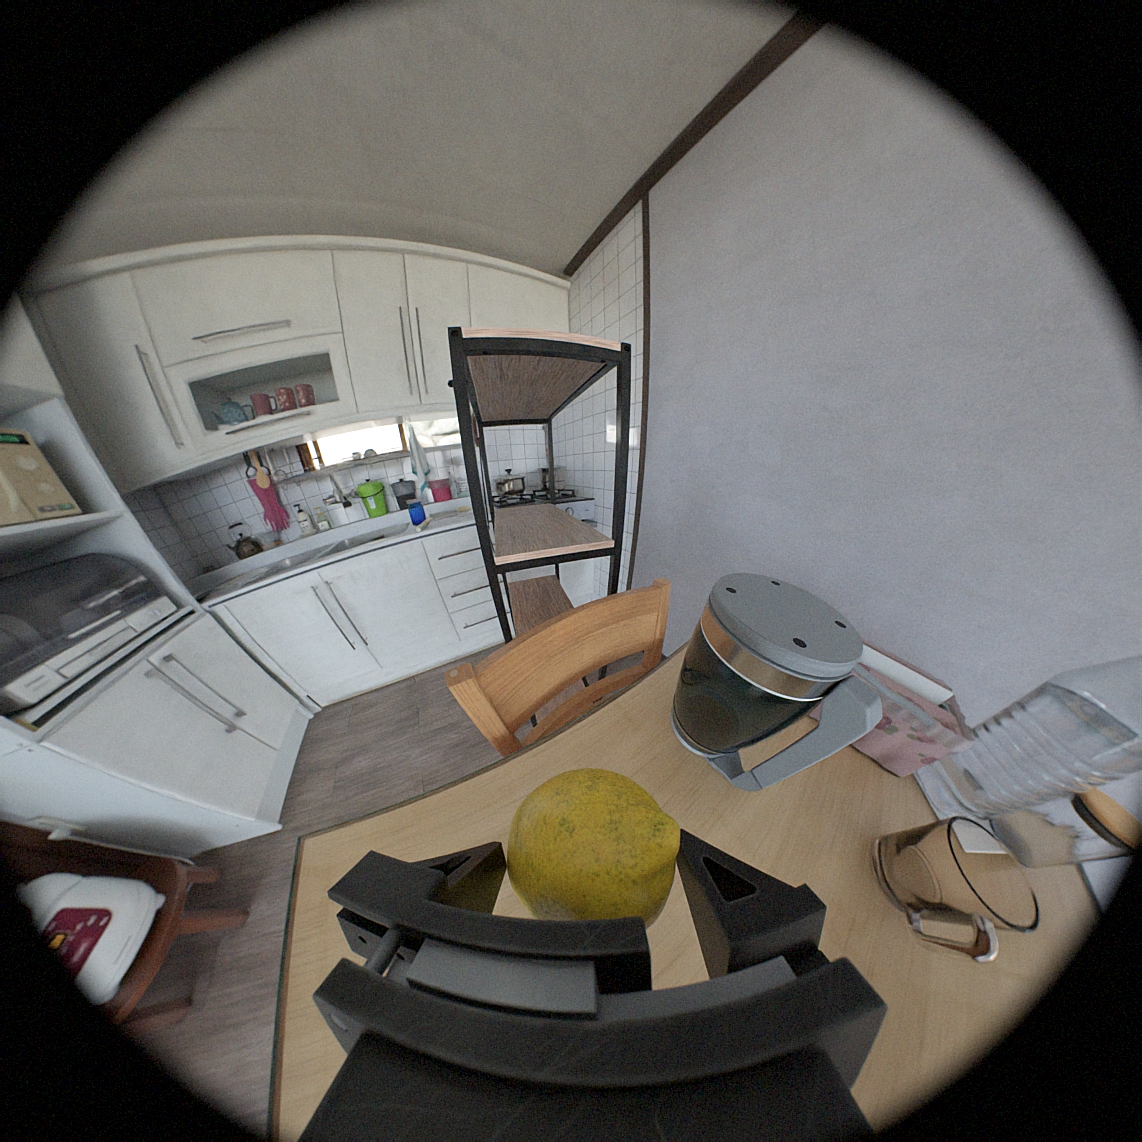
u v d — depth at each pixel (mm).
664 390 643
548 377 361
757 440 468
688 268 342
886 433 212
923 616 224
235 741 353
